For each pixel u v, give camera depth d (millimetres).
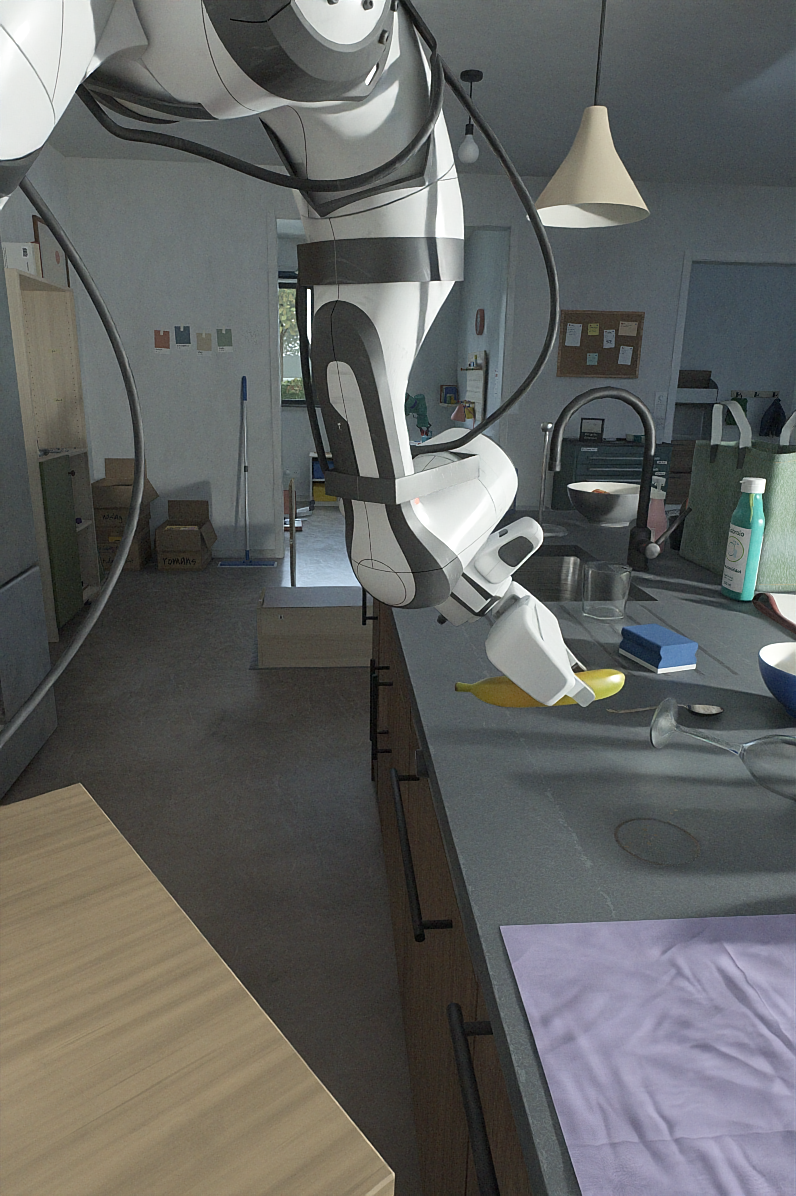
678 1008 493
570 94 3595
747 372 7889
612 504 2053
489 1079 642
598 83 1512
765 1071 449
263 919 1890
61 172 4747
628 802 735
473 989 713
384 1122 1381
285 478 8152
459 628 1237
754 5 2717
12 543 2406
